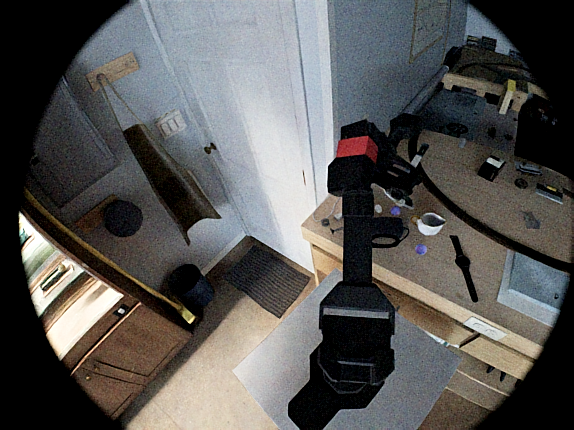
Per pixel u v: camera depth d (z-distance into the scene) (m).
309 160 1.007
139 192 1.347
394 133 0.428
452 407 1.228
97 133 0.982
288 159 1.118
